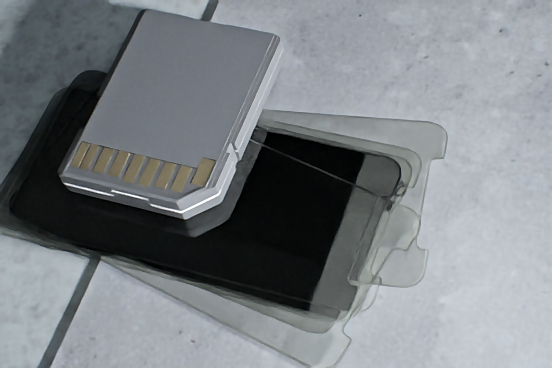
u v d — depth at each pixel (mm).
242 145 432
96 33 480
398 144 427
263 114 444
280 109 445
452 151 423
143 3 484
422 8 457
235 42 445
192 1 480
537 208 406
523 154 417
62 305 420
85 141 434
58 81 471
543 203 407
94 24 483
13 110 468
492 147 421
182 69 443
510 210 407
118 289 418
